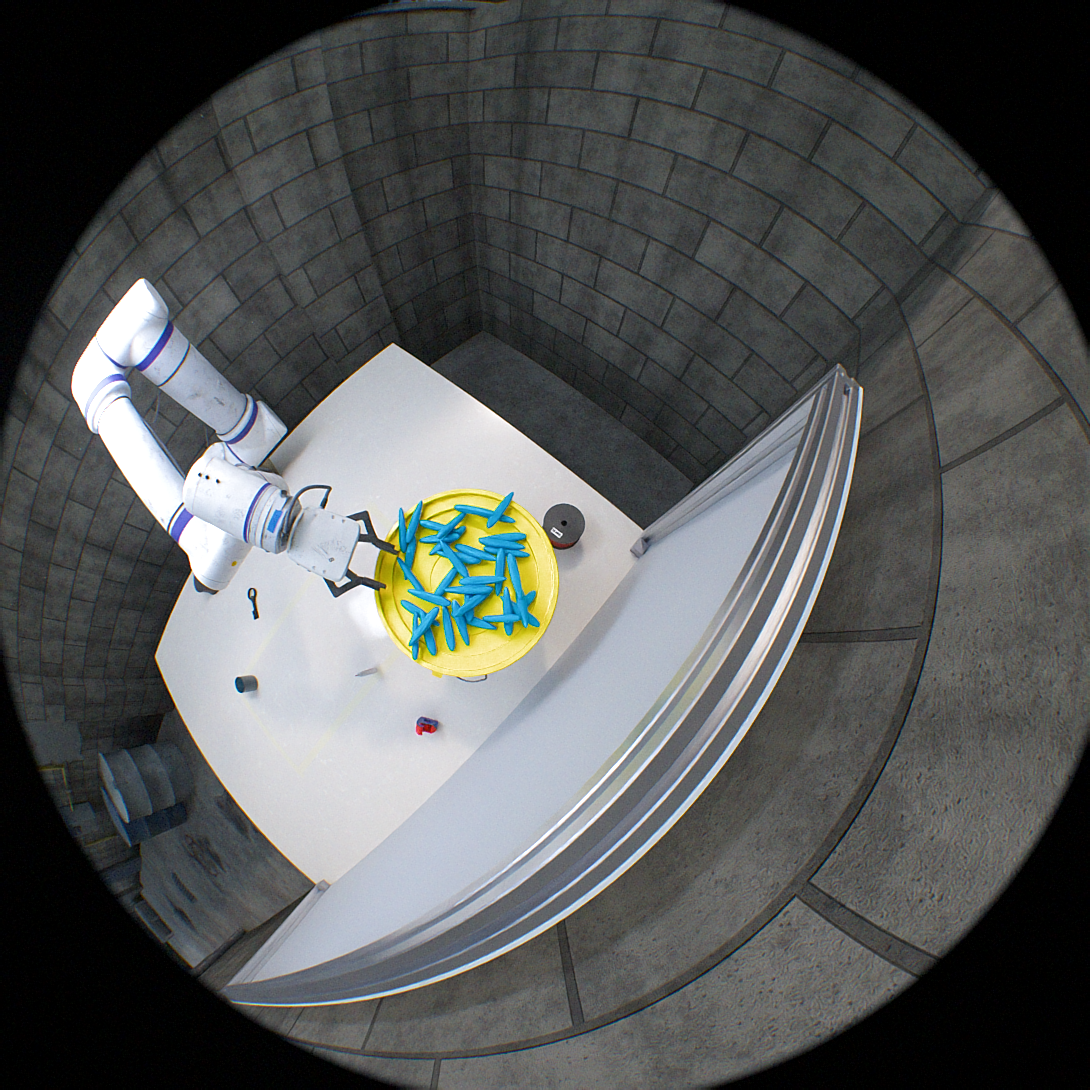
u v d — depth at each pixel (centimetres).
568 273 128.5
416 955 8.0
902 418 27.4
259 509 32.5
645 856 20.6
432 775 73.7
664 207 72.2
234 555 39.3
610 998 6.2
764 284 75.4
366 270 100.2
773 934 5.9
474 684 82.0
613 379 175.7
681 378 141.4
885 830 6.4
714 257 79.5
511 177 87.1
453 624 50.4
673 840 20.2
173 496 29.3
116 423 16.2
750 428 133.6
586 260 115.6
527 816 25.4
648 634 40.8
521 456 99.4
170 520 29.0
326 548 40.3
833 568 29.7
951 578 12.4
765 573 17.4
